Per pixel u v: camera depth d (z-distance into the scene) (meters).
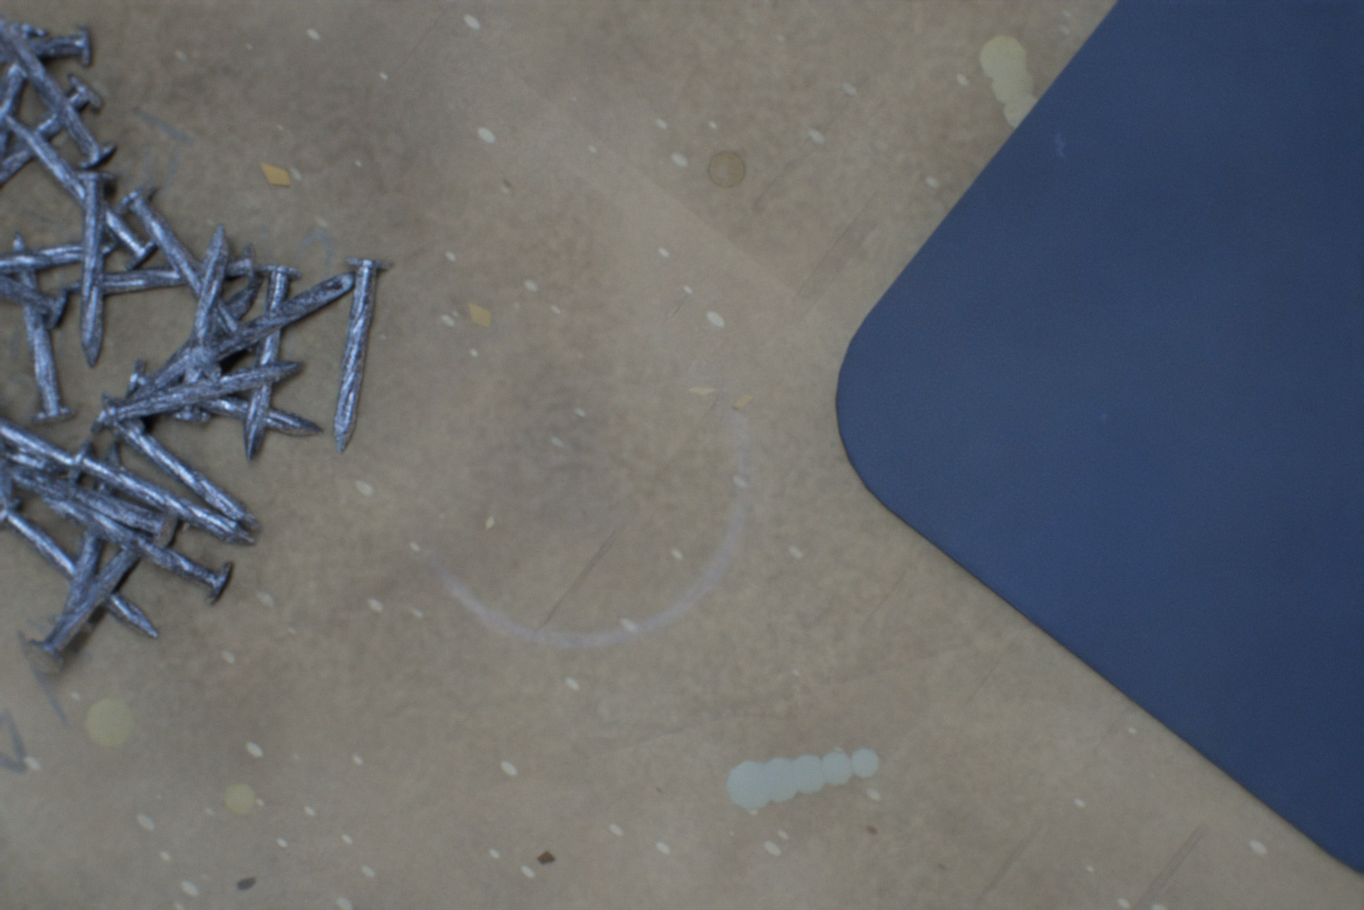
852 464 0.651
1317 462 0.650
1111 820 0.651
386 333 0.656
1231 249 0.652
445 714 0.652
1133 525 0.649
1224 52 0.654
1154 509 0.650
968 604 0.653
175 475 0.650
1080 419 0.650
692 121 0.658
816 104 0.659
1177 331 0.651
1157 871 0.651
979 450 0.650
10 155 0.653
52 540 0.650
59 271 0.657
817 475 0.655
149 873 0.651
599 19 0.660
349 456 0.655
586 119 0.658
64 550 0.650
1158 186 0.653
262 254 0.657
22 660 0.653
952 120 0.658
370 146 0.658
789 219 0.657
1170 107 0.654
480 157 0.658
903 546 0.654
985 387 0.651
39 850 0.651
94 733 0.651
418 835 0.651
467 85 0.659
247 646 0.653
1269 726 0.647
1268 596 0.649
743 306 0.657
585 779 0.652
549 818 0.651
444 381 0.656
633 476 0.655
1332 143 0.653
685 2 0.660
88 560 0.646
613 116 0.659
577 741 0.652
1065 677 0.653
